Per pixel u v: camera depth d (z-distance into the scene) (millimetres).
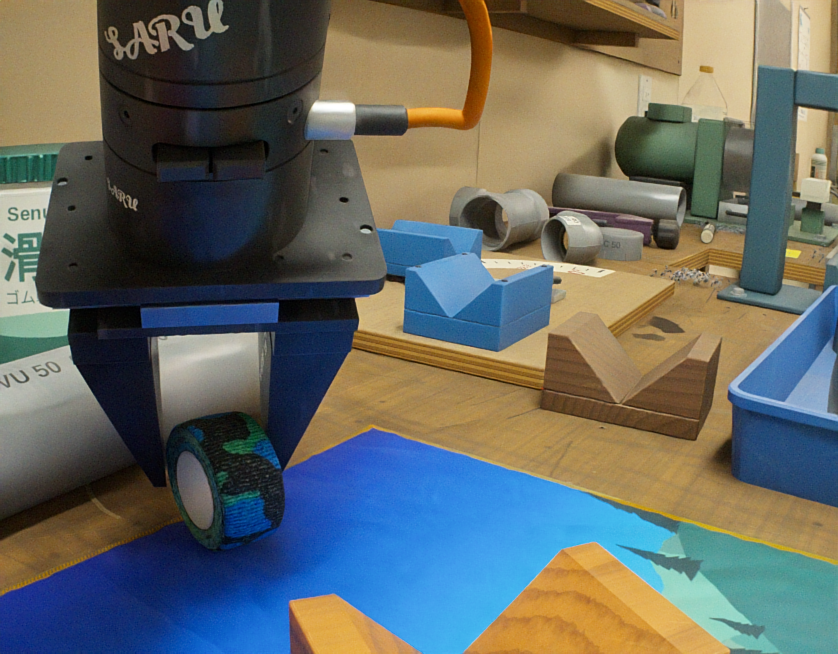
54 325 446
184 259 224
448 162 1060
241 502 275
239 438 284
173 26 172
